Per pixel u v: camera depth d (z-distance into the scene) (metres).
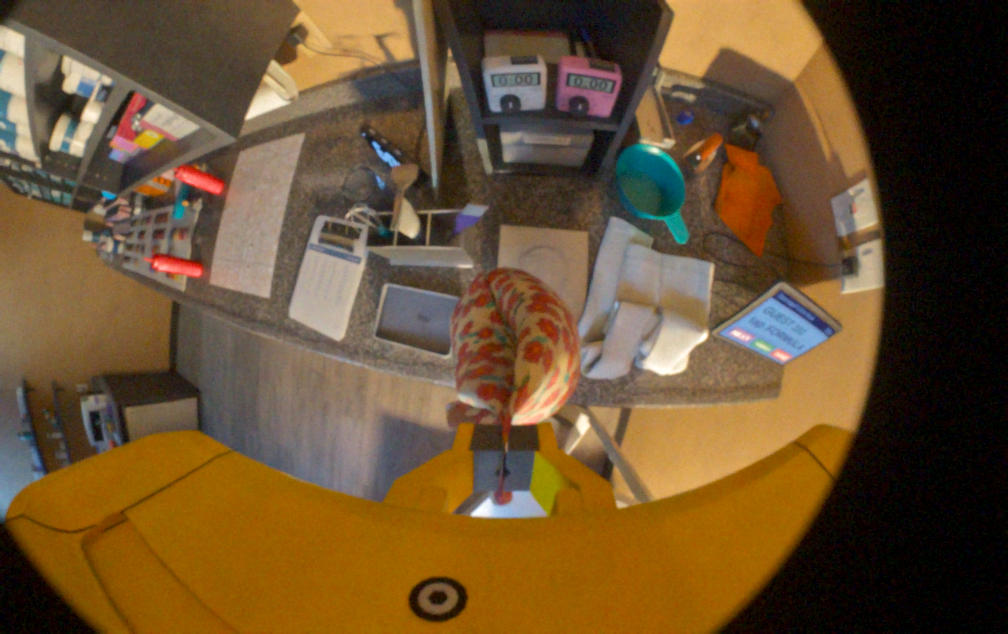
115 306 1.664
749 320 0.207
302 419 1.610
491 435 0.075
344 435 1.490
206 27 0.215
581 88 0.232
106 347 1.546
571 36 0.287
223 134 0.301
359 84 0.550
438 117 0.327
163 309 2.170
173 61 0.196
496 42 0.325
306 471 1.553
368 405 1.464
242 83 0.301
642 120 0.302
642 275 0.340
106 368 1.519
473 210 0.290
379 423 1.426
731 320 0.235
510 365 0.159
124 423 1.349
